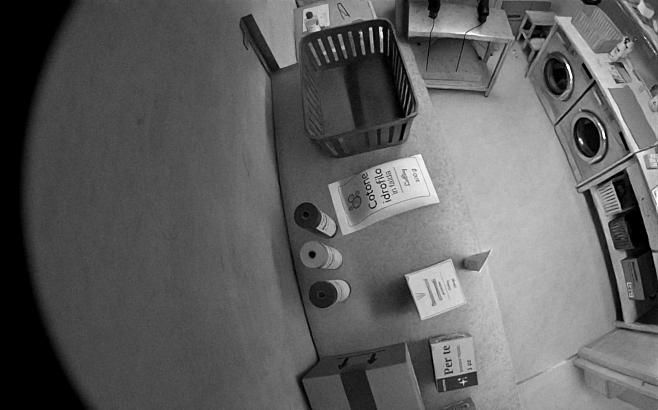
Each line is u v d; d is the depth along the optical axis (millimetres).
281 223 652
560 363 1964
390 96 758
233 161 467
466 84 2487
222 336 291
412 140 727
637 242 1897
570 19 1839
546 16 2408
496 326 606
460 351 543
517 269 2202
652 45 1464
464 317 614
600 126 1831
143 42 220
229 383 260
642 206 1514
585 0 1826
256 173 567
